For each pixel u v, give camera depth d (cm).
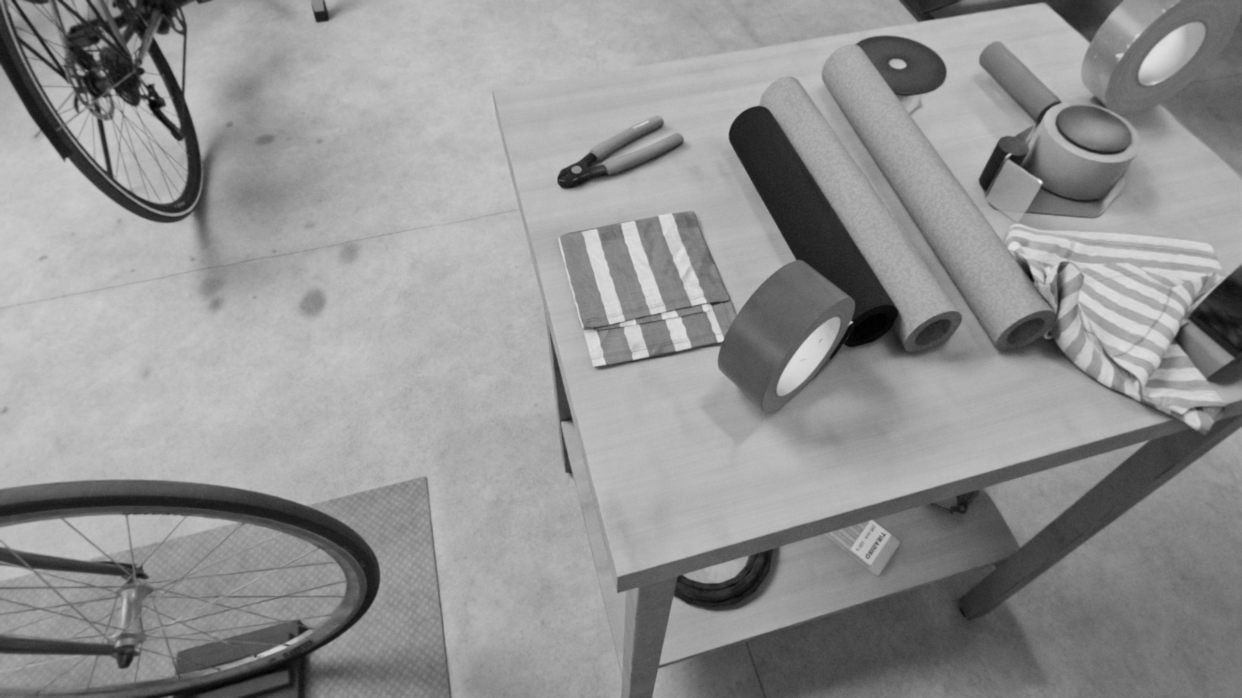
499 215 196.7
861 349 63.3
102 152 210.0
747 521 53.9
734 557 55.3
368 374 165.8
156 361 167.2
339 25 250.6
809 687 128.0
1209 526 146.5
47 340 170.4
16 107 221.8
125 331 172.2
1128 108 82.5
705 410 59.5
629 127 81.0
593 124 81.3
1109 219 73.2
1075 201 74.5
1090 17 259.2
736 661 130.4
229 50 241.0
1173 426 61.1
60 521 144.4
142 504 76.5
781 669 129.7
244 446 154.6
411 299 179.0
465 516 145.9
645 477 55.9
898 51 90.1
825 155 70.9
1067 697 127.5
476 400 162.0
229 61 237.3
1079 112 74.3
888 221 65.3
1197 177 77.2
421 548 141.4
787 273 53.3
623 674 102.2
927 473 56.4
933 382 61.4
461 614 134.7
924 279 61.2
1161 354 59.8
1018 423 59.1
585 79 86.2
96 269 183.6
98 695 113.4
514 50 242.9
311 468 151.8
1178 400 59.0
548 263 68.8
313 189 201.9
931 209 68.1
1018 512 147.8
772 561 118.4
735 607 114.0
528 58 240.3
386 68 236.0
